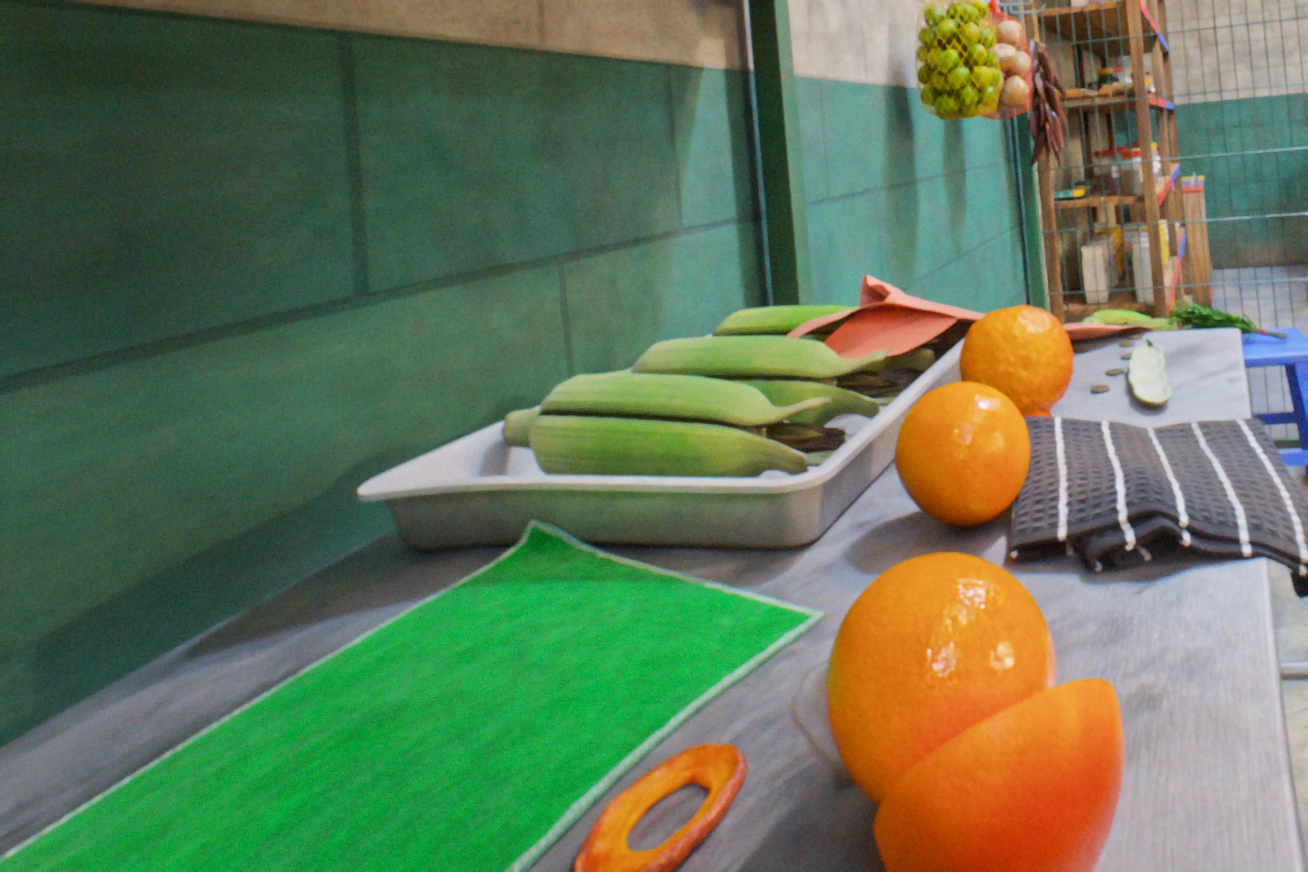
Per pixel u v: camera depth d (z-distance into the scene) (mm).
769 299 1200
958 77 1684
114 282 529
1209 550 424
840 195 1455
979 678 261
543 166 811
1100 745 232
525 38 802
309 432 593
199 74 558
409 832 319
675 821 290
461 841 308
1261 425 580
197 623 565
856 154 1535
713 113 1108
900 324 766
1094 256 2793
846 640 276
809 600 419
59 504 525
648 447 529
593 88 892
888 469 591
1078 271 3553
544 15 830
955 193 2088
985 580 288
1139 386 718
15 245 511
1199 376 741
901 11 1834
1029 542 438
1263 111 6166
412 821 323
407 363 651
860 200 1534
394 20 666
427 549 514
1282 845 255
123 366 532
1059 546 451
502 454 594
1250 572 411
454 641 415
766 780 298
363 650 429
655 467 528
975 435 471
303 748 379
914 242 1781
